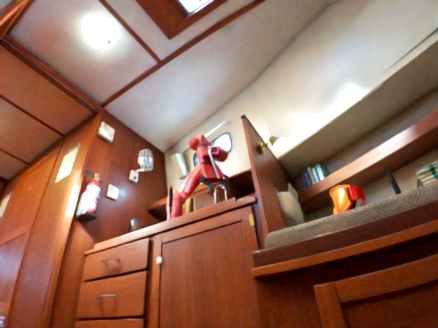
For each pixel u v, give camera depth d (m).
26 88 1.769
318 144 1.504
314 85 1.452
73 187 1.520
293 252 0.621
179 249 1.049
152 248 1.153
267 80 1.775
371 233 0.542
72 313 1.207
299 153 1.567
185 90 1.919
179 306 0.913
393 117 1.337
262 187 1.039
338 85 1.326
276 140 1.201
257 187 1.002
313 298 0.542
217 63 1.748
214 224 1.008
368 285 0.482
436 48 0.975
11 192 2.431
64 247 1.291
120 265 1.187
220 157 1.583
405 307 0.427
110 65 1.696
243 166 1.774
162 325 0.909
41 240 1.479
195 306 0.878
